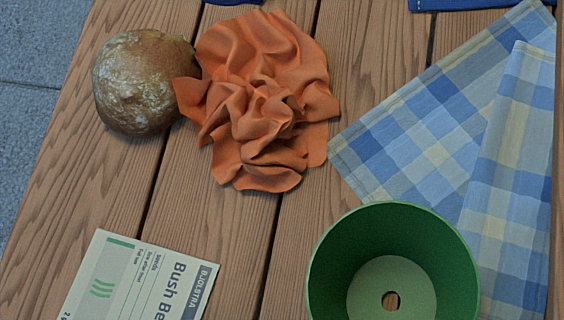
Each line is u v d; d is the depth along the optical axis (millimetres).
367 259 599
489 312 586
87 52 710
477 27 705
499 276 596
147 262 614
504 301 589
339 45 702
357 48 700
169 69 641
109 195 645
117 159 660
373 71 689
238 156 655
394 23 711
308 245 619
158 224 632
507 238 607
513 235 608
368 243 575
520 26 702
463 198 630
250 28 701
